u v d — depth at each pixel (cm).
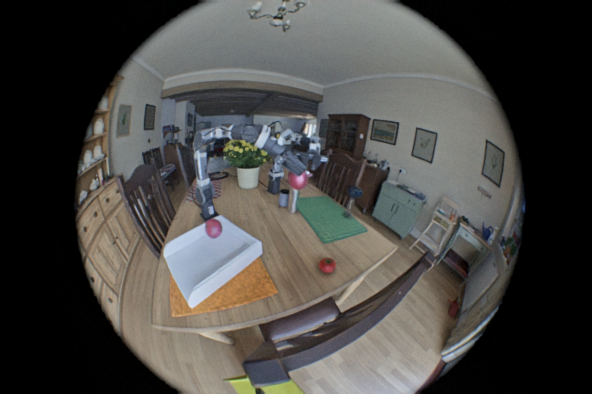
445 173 129.6
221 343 51.3
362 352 53.1
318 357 8.8
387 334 62.8
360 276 45.6
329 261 45.1
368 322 12.7
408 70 110.6
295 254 52.0
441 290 85.7
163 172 201.1
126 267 52.6
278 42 121.3
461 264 91.5
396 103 173.6
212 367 29.3
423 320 62.0
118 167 71.2
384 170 214.2
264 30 83.0
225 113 669.2
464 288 68.1
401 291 16.5
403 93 151.6
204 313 24.2
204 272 35.2
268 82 268.5
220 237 51.5
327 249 56.1
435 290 89.3
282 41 118.7
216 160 157.0
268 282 38.9
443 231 138.9
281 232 62.9
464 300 50.0
